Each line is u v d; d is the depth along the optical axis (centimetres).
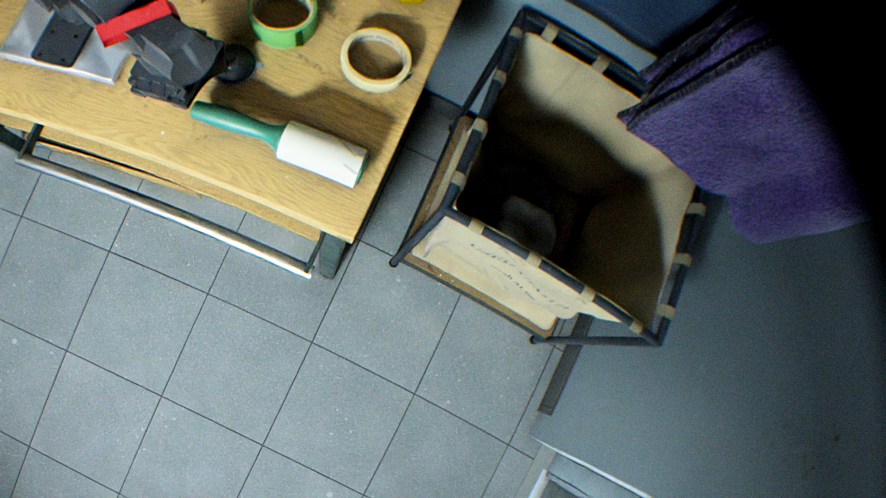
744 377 70.2
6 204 170.3
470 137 85.3
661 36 48.8
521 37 80.5
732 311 77.5
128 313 170.1
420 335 158.6
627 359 114.4
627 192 110.4
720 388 76.4
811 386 53.1
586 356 137.5
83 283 170.6
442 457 162.9
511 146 128.5
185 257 165.1
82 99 76.9
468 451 161.4
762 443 61.8
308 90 72.2
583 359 138.7
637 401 104.3
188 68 54.0
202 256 164.3
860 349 43.5
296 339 164.1
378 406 163.5
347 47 68.1
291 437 168.6
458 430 161.0
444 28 67.2
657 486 87.0
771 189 45.3
